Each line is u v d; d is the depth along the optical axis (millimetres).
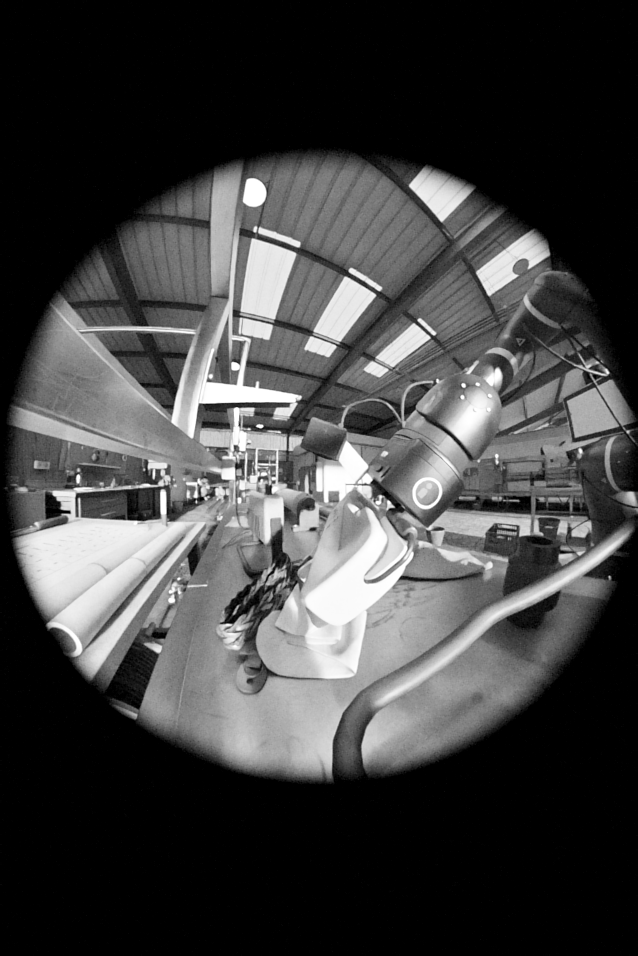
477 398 117
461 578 225
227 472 546
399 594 221
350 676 96
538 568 95
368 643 136
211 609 174
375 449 9118
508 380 217
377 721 53
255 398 264
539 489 1114
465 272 2112
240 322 3799
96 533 255
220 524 642
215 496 8817
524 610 92
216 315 229
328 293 3236
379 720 53
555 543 93
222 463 540
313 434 123
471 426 117
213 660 99
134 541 222
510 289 2017
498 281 1988
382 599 215
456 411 122
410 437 144
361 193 1049
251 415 9807
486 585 185
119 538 274
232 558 346
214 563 310
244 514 850
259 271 2488
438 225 1275
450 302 3027
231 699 65
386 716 56
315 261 2311
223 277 191
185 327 3435
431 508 108
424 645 119
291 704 70
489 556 1454
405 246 1935
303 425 12027
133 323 2273
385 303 3450
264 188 618
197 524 527
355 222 1578
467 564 256
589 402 172
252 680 88
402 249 2013
